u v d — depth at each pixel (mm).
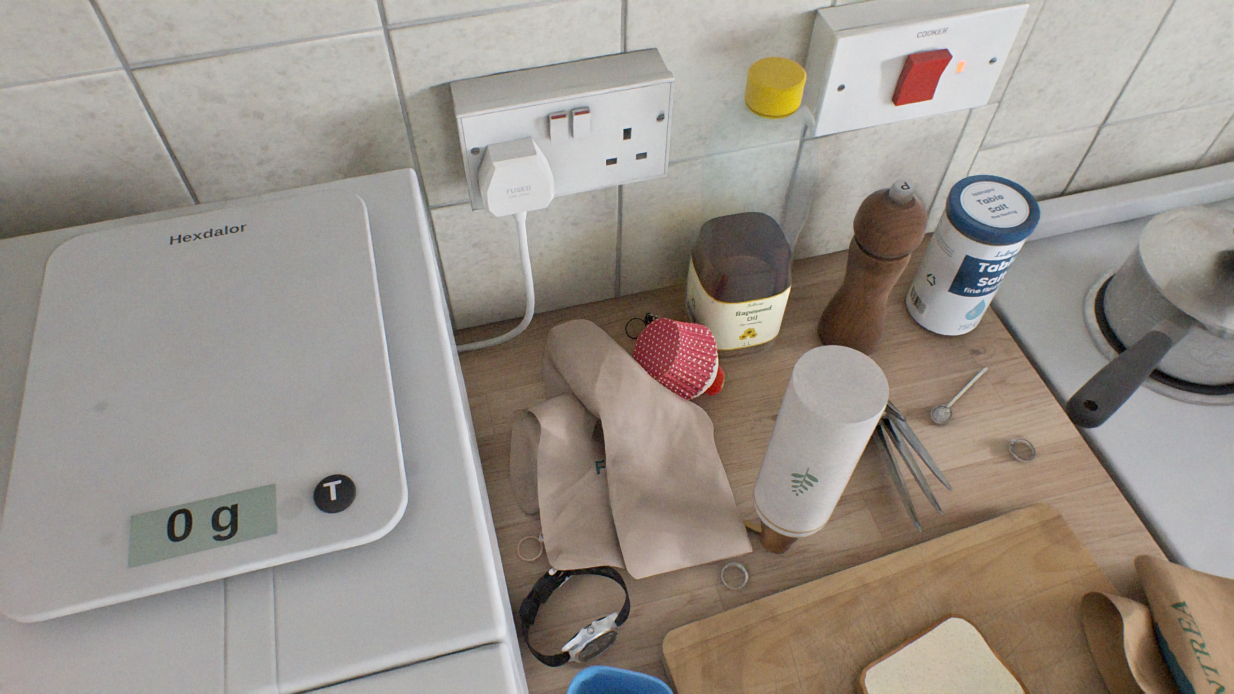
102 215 578
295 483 371
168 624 352
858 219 645
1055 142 777
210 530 358
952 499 665
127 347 417
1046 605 594
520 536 651
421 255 476
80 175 550
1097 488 670
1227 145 849
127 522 361
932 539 625
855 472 681
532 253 715
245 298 435
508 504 667
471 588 360
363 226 465
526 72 570
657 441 656
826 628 586
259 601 358
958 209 669
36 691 337
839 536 648
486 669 342
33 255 479
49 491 370
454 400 418
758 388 730
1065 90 726
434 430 407
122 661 344
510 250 706
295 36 514
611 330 769
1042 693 559
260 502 365
